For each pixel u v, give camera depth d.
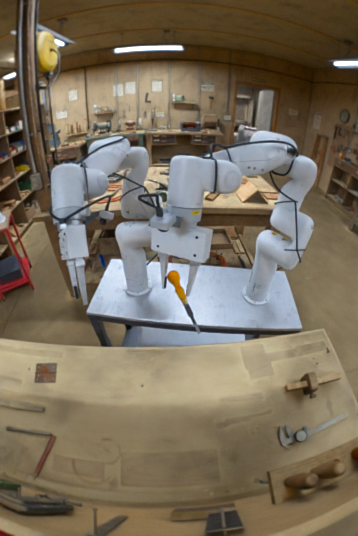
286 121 4.615
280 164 0.548
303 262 2.437
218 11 1.712
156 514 0.259
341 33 1.428
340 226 3.206
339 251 2.645
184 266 1.126
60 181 0.431
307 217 0.686
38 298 1.914
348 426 0.449
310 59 3.006
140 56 3.532
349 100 2.983
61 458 0.394
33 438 0.418
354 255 2.592
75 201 0.450
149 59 3.576
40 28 1.226
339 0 0.777
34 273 2.178
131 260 0.862
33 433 0.426
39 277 2.135
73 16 1.514
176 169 0.428
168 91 4.123
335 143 3.763
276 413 0.519
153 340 1.311
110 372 0.615
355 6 0.751
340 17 1.070
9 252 2.332
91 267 1.994
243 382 0.602
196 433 0.488
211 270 1.108
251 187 1.540
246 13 1.661
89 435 0.460
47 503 0.173
